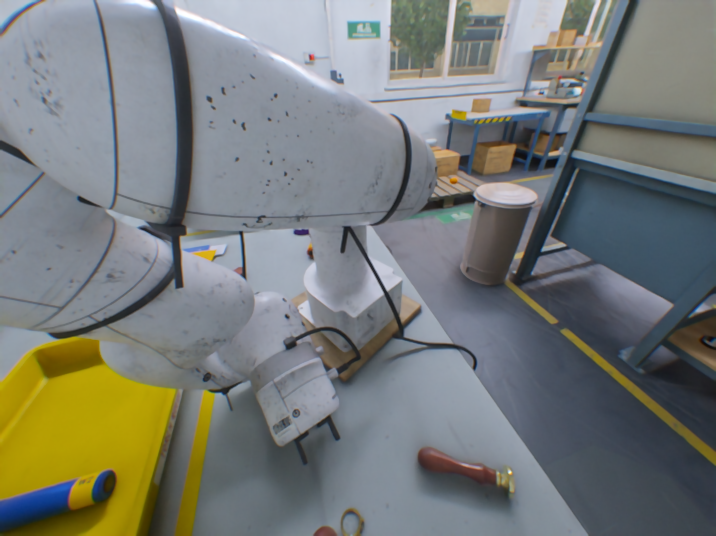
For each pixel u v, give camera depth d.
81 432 0.314
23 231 0.123
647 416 1.021
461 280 1.723
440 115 3.353
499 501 0.252
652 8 0.923
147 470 0.251
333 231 0.322
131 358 0.204
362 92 2.953
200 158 0.086
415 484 0.265
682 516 0.795
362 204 0.164
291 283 0.531
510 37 3.129
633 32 0.982
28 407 0.342
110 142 0.074
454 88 3.197
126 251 0.162
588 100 1.140
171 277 0.179
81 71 0.067
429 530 0.238
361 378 0.359
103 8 0.071
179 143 0.079
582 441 0.963
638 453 0.927
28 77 0.068
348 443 0.297
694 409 1.035
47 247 0.130
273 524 0.245
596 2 3.237
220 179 0.093
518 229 1.457
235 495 0.264
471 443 0.292
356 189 0.150
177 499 0.263
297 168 0.113
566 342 1.307
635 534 0.768
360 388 0.348
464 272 1.768
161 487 0.271
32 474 0.282
